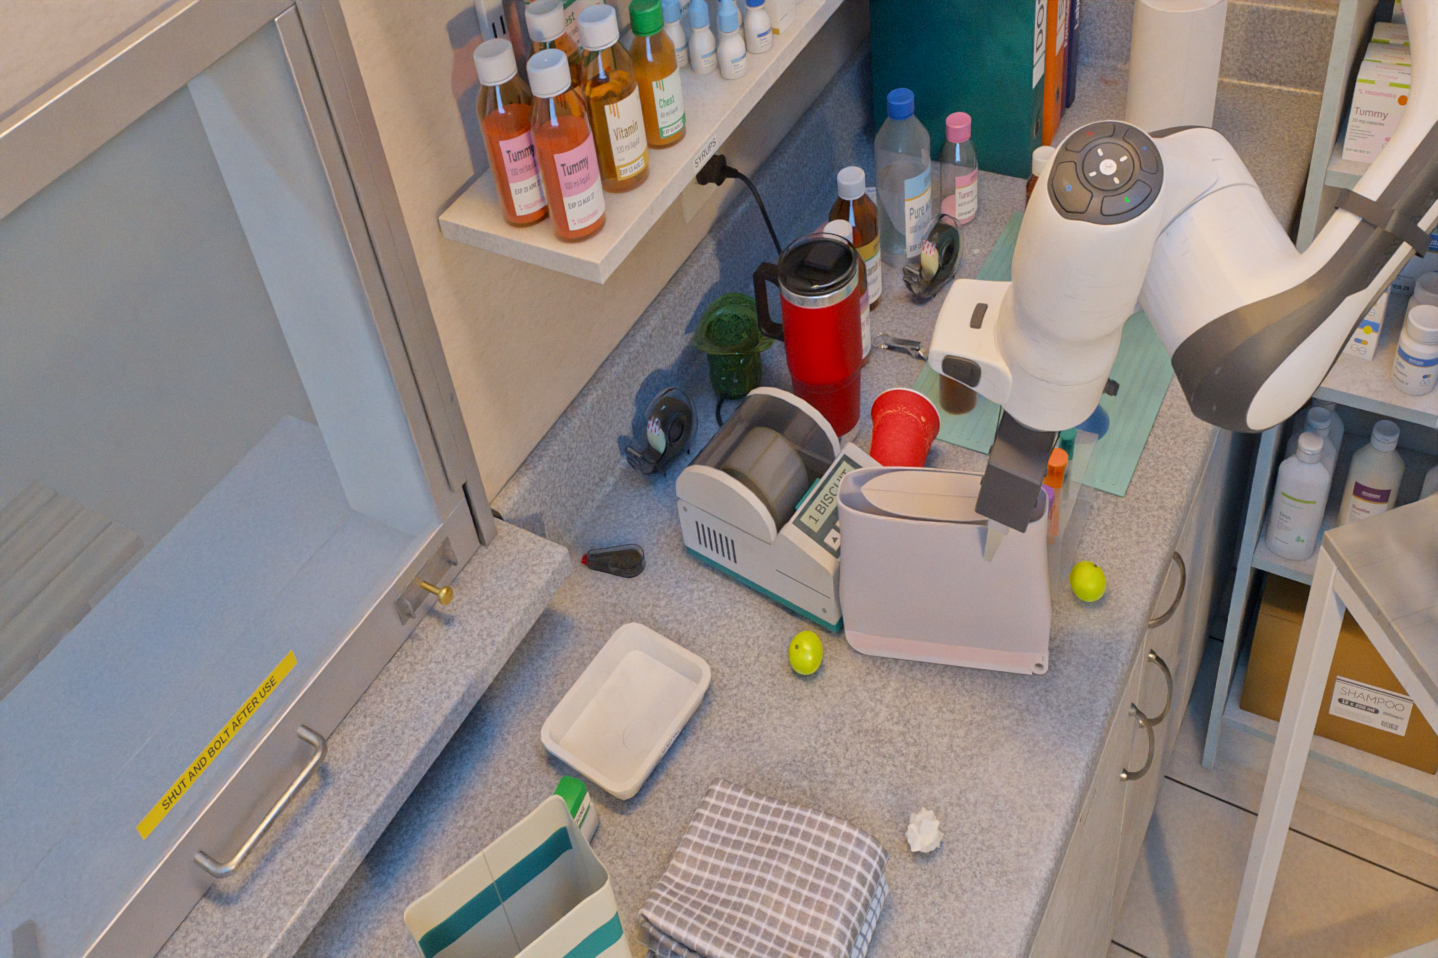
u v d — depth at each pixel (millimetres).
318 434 1380
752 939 935
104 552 2197
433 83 1063
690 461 1407
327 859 1009
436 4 1046
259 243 1093
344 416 1184
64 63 782
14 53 754
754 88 1153
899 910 1011
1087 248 751
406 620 1144
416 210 1078
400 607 1133
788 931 940
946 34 1616
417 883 1101
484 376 1207
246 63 955
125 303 2514
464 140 1111
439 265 1118
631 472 1411
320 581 1224
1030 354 835
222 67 976
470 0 1079
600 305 1353
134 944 953
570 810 1050
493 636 1140
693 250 1499
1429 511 1170
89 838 1062
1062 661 1145
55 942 999
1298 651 1267
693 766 1135
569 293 1299
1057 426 873
